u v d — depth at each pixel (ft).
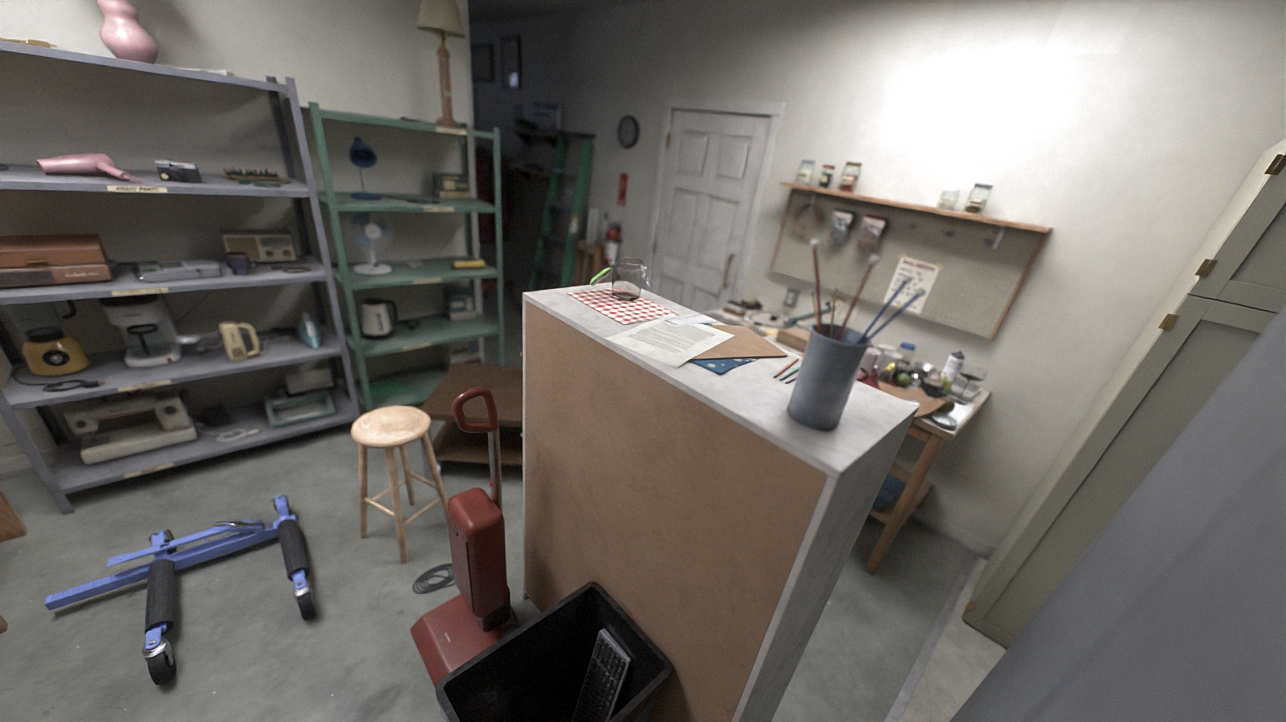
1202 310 4.621
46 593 5.637
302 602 5.591
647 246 12.453
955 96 7.061
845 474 2.538
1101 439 5.406
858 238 8.449
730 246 10.626
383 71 8.206
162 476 7.513
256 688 5.040
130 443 7.159
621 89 11.821
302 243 8.391
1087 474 5.576
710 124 10.226
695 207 11.110
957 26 6.846
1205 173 5.551
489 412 4.539
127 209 6.816
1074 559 5.893
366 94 8.176
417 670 5.419
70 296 5.828
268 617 5.734
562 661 4.803
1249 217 4.284
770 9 8.704
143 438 7.280
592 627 4.856
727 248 10.740
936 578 7.775
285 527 6.467
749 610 3.205
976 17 6.673
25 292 5.661
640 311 4.323
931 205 7.625
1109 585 2.158
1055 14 6.112
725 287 11.006
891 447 3.194
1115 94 5.908
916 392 7.117
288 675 5.194
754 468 2.862
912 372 7.471
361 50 7.884
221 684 5.030
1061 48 6.148
